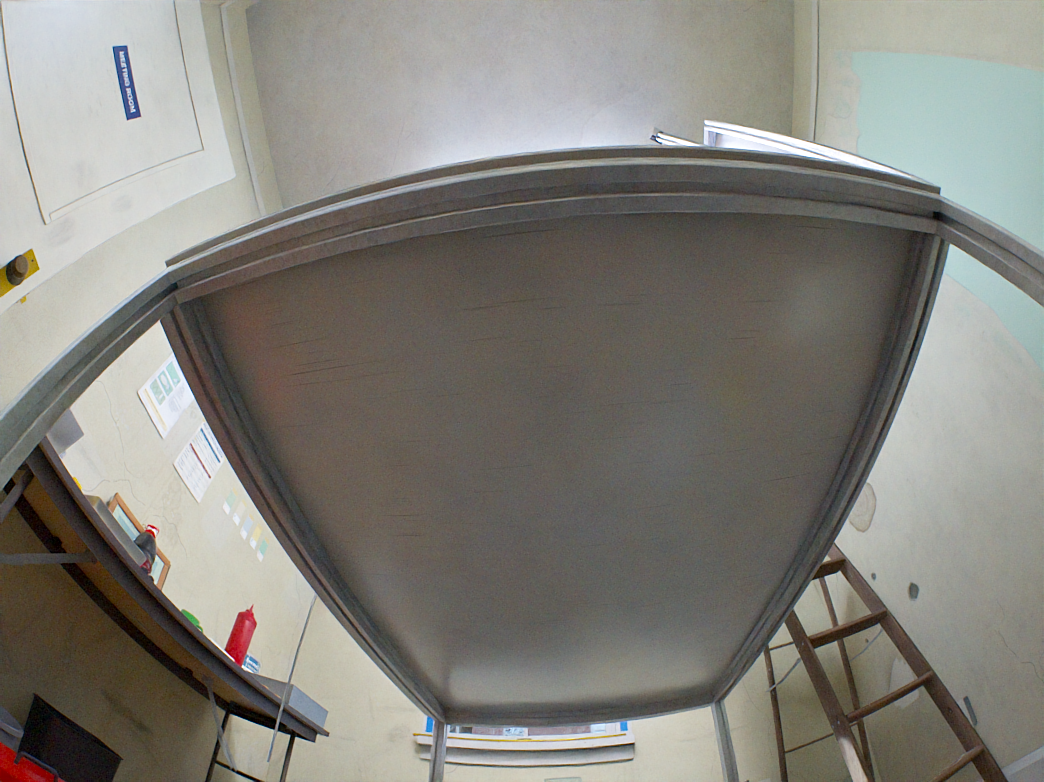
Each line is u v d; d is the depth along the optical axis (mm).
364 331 496
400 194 364
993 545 729
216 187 1487
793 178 340
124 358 1019
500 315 485
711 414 562
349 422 576
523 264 451
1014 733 437
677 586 814
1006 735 466
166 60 829
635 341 502
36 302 612
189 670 1024
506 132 1927
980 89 567
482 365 523
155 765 777
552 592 814
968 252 292
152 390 1163
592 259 447
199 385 486
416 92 1793
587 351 511
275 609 1807
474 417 568
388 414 567
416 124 1887
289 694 1107
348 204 370
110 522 570
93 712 610
